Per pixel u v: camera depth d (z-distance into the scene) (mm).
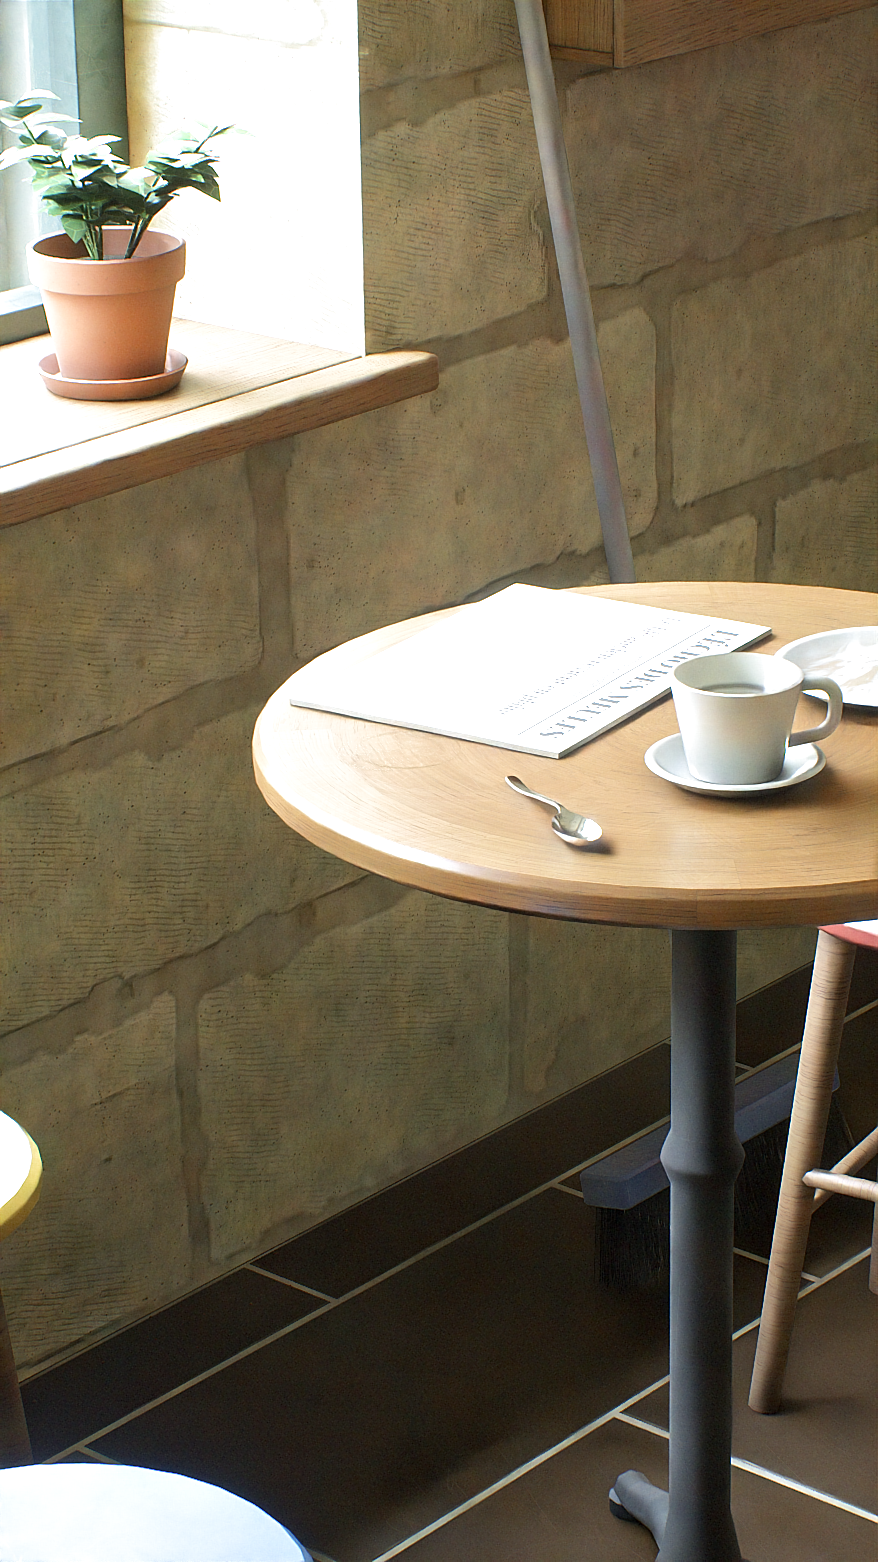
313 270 3379
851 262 3891
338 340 3385
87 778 3220
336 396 3267
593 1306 3420
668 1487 3139
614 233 3588
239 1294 3451
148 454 3112
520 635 2784
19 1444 2817
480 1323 3395
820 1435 3210
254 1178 3492
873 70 3846
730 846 2417
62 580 3144
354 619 3427
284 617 3367
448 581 3513
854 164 3857
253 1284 3468
